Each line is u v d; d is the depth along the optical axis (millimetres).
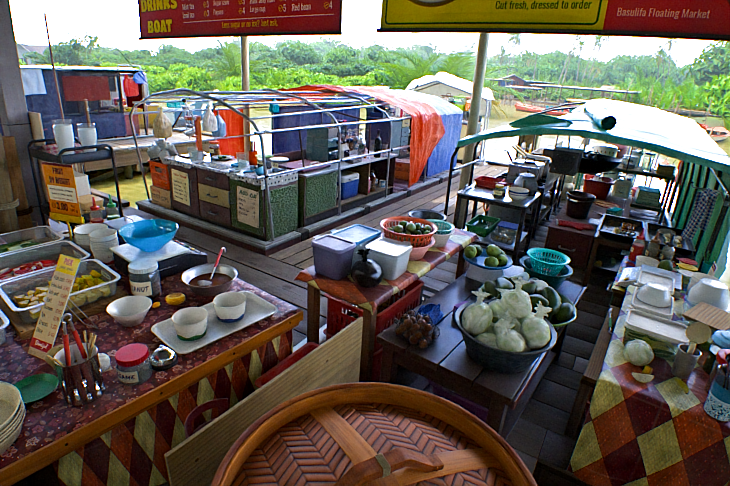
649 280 1869
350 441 741
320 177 3802
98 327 1446
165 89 29796
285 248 3471
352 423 809
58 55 40923
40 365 1236
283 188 3410
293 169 3362
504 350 1308
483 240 3307
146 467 1292
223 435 876
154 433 1288
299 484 665
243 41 4846
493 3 1838
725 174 2689
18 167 2386
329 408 878
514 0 1791
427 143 5219
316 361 1109
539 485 1598
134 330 1444
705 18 1452
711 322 1487
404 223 1949
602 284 3062
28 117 2449
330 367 1177
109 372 1234
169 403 1312
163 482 1348
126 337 1403
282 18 2489
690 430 1195
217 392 1451
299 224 3799
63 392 1089
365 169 4512
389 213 4414
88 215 2318
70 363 1081
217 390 1448
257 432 775
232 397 1512
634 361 1383
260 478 698
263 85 30322
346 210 4366
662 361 1436
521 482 708
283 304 1675
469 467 726
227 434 886
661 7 1515
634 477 1330
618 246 2752
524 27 1798
